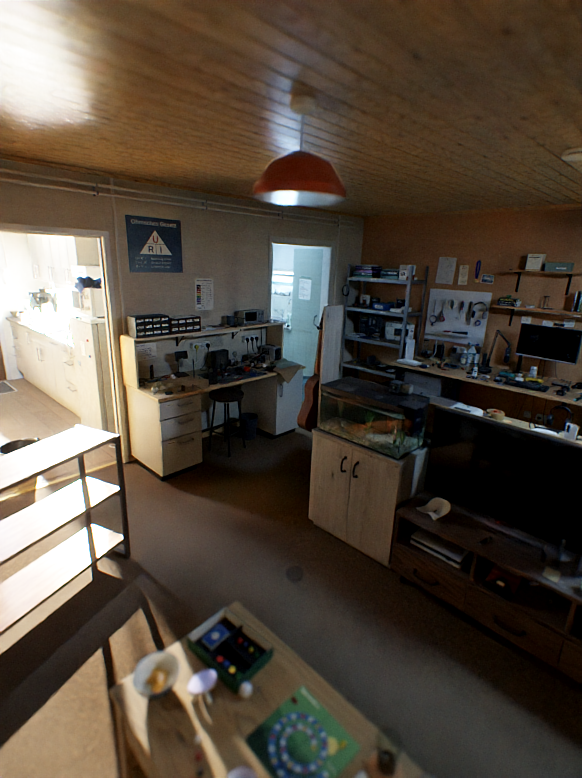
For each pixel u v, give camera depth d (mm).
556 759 1670
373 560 2695
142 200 3364
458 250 4777
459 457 2308
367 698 1856
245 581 2483
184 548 2743
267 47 1204
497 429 2138
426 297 5141
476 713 1817
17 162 2791
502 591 2069
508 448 2118
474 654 2084
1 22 1144
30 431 4428
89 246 4570
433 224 4920
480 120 1748
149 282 3615
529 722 1794
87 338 3956
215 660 1517
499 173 2746
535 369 4204
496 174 2767
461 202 4051
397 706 1829
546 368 4383
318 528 2992
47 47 1265
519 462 2094
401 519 2421
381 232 5403
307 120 1806
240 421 4126
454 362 4896
